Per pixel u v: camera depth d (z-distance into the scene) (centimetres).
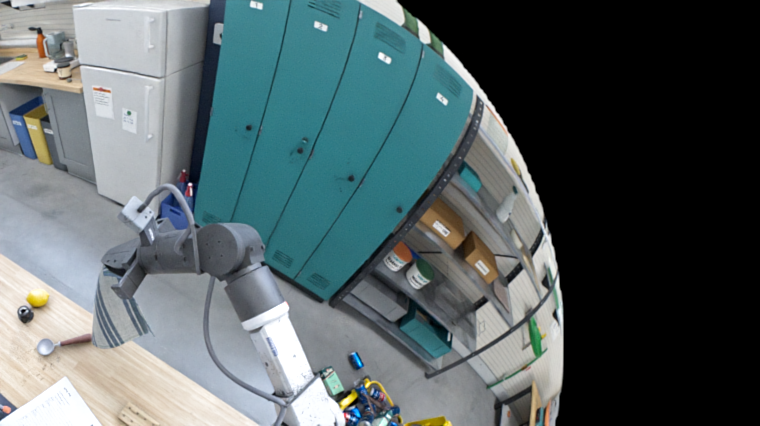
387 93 66.8
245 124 122.4
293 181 131.5
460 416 149.8
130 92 134.6
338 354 174.4
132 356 82.9
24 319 86.6
